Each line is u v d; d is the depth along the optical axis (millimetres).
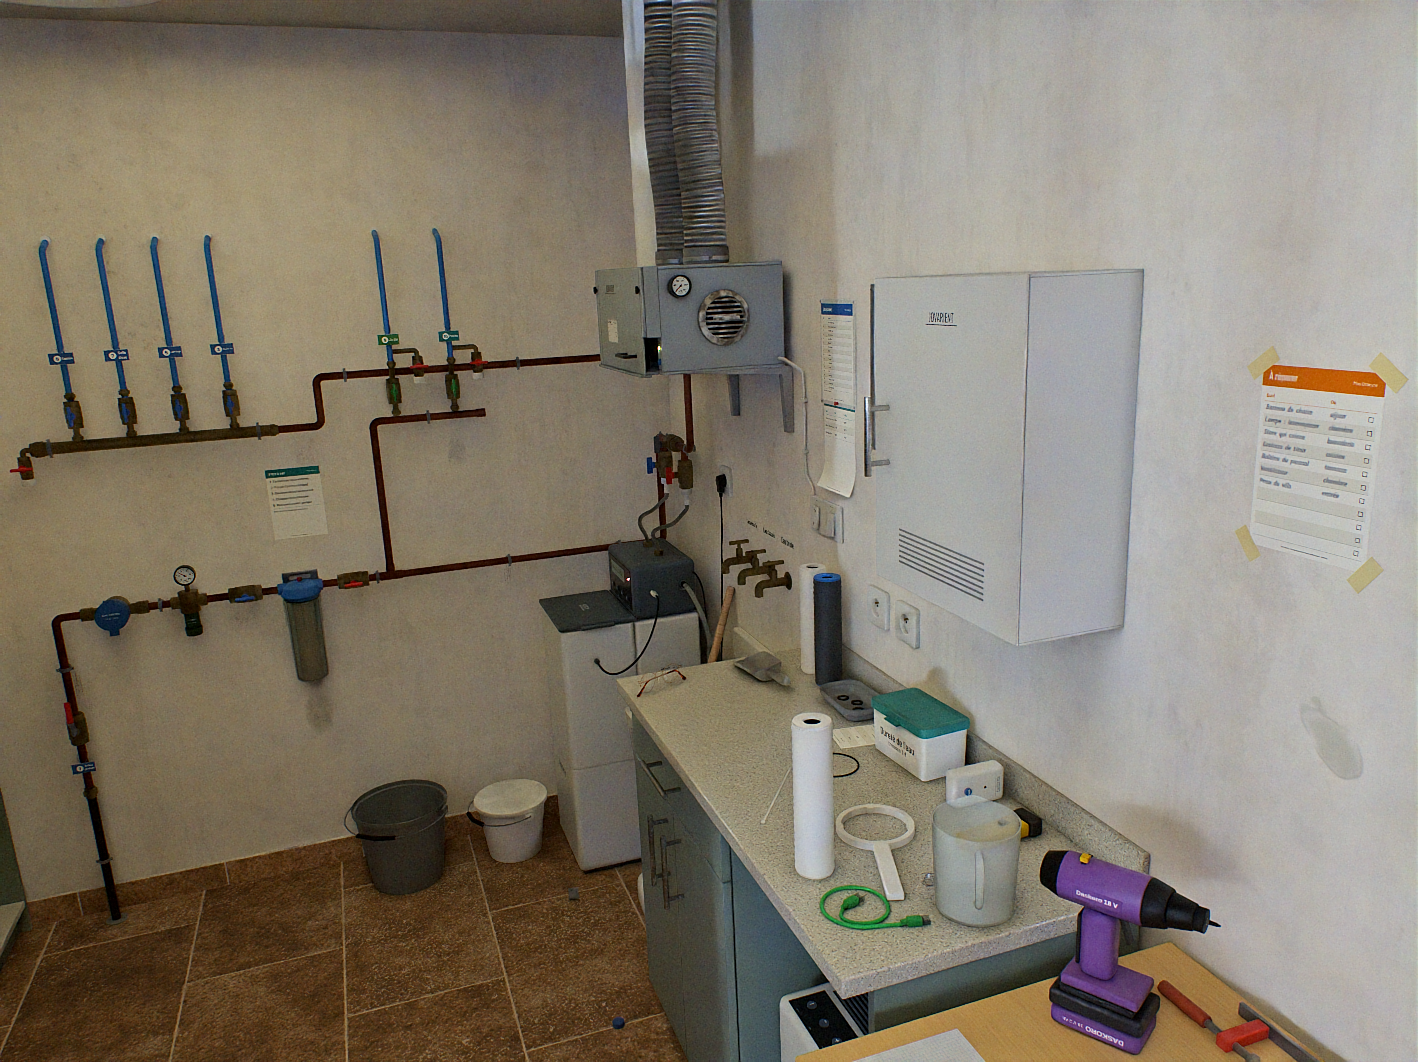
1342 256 1106
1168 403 1364
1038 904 1493
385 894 3183
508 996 2704
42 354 2803
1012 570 1423
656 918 2447
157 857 3189
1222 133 1231
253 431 2938
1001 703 1815
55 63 2674
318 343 3029
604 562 3472
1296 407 1180
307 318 3004
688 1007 2261
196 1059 2529
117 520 2951
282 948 2943
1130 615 1481
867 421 1677
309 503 3115
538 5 2728
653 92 2482
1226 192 1236
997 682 1819
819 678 2302
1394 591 1097
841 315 2194
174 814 3179
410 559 3253
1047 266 1558
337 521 3154
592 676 3093
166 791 3156
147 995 2770
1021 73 1560
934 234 1833
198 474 2996
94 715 3042
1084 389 1383
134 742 3095
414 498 3217
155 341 2887
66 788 3059
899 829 1708
